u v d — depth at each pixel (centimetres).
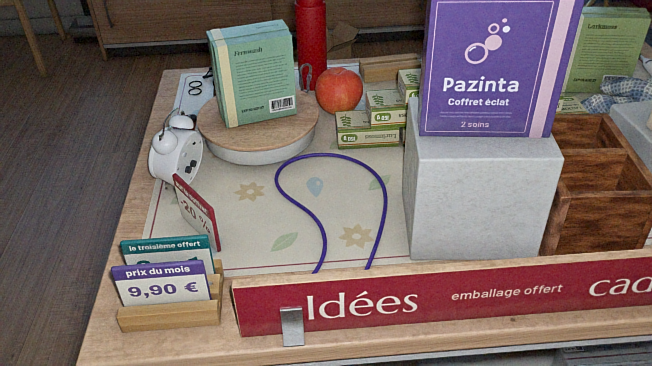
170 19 287.0
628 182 73.6
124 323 66.2
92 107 261.6
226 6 285.2
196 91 111.2
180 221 82.1
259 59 86.9
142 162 93.6
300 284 61.5
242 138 89.9
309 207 83.7
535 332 66.6
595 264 63.1
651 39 298.0
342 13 294.2
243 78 87.9
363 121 94.6
